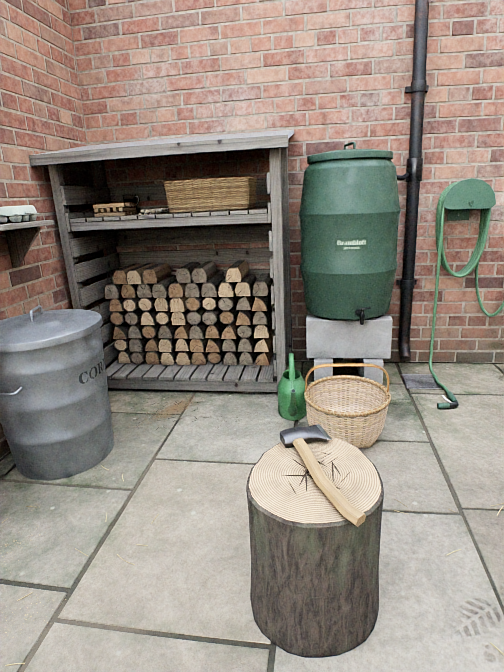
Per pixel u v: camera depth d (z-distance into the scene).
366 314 2.102
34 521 1.461
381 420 1.746
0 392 1.552
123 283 2.436
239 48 2.251
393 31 2.127
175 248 2.661
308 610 0.938
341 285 2.042
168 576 1.223
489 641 0.989
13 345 1.456
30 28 1.990
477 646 0.980
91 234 2.587
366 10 2.115
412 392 2.285
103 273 2.738
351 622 0.963
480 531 1.326
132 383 2.429
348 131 2.309
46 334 1.520
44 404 1.566
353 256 1.983
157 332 2.521
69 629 1.071
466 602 1.093
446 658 0.959
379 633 1.028
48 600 1.155
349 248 1.973
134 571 1.244
